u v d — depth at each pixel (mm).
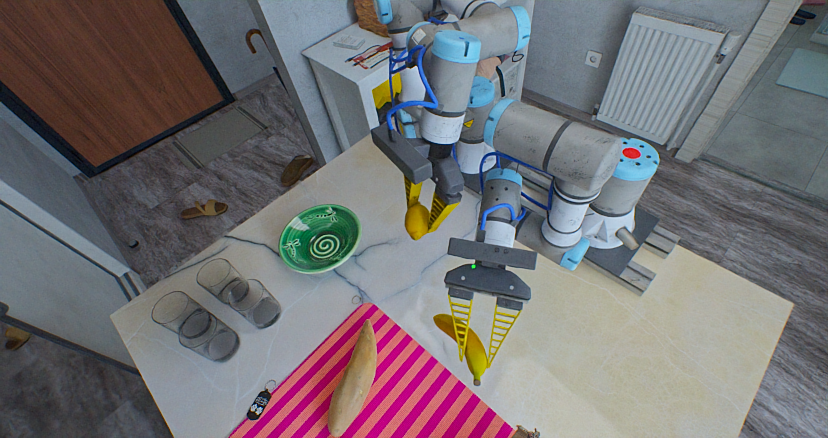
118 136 2471
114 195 2361
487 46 560
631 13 1795
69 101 2213
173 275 884
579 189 503
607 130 2330
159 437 1036
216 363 746
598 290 768
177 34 2421
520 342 718
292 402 686
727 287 750
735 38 1572
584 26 2052
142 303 845
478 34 549
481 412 648
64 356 950
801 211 1861
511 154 533
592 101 2292
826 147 2093
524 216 672
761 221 1846
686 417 624
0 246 1184
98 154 2444
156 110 2549
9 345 813
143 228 2172
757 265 1711
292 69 1585
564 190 519
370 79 1451
